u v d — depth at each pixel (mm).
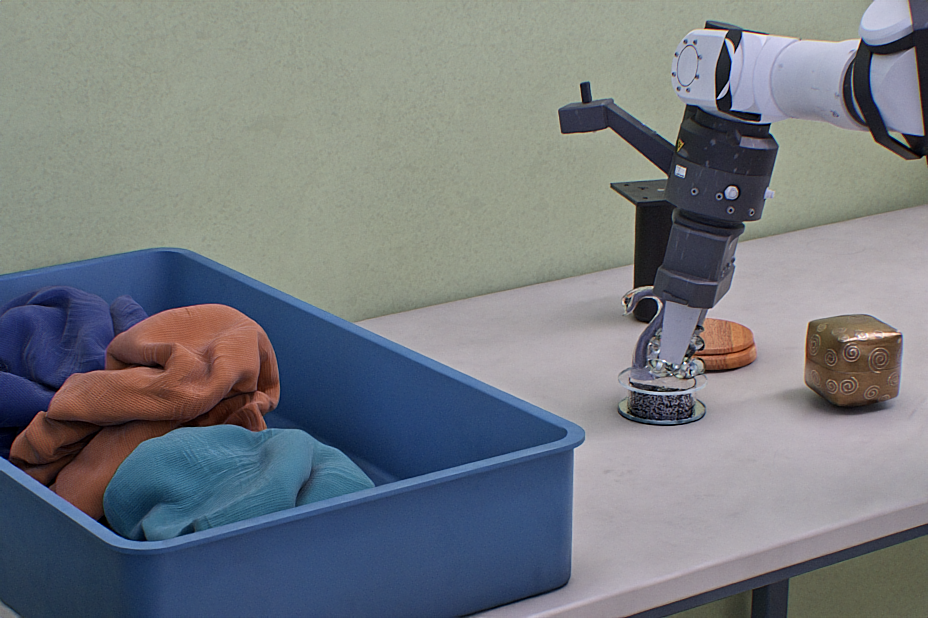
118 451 1853
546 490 1734
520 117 2479
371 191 2396
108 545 1552
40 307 2038
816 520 1901
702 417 2132
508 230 2514
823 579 2967
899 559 3041
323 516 1622
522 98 2473
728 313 2428
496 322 2401
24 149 2159
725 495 1953
